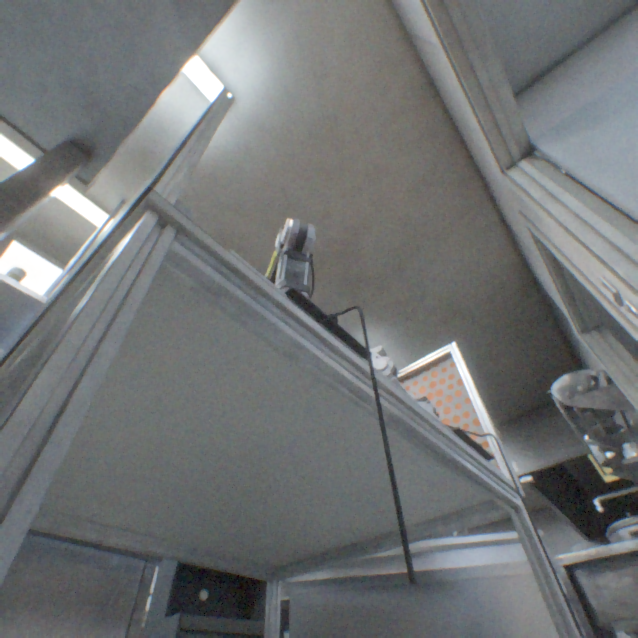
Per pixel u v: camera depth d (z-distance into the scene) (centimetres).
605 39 176.6
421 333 320.4
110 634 114.5
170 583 185.5
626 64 157.4
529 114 182.1
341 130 207.4
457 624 150.0
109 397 70.0
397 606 157.3
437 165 222.7
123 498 100.7
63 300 53.9
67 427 25.1
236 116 200.5
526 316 311.4
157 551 120.6
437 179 228.5
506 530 629.8
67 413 25.5
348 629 154.4
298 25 175.4
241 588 226.9
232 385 69.0
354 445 85.9
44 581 108.6
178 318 57.1
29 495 21.6
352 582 165.6
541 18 177.2
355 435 82.9
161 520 112.4
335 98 196.6
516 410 408.9
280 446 84.9
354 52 183.3
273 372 66.9
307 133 207.7
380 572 169.7
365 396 66.1
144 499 101.7
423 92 196.3
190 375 66.5
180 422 76.7
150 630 178.6
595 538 544.5
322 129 206.6
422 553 172.5
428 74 190.8
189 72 179.2
